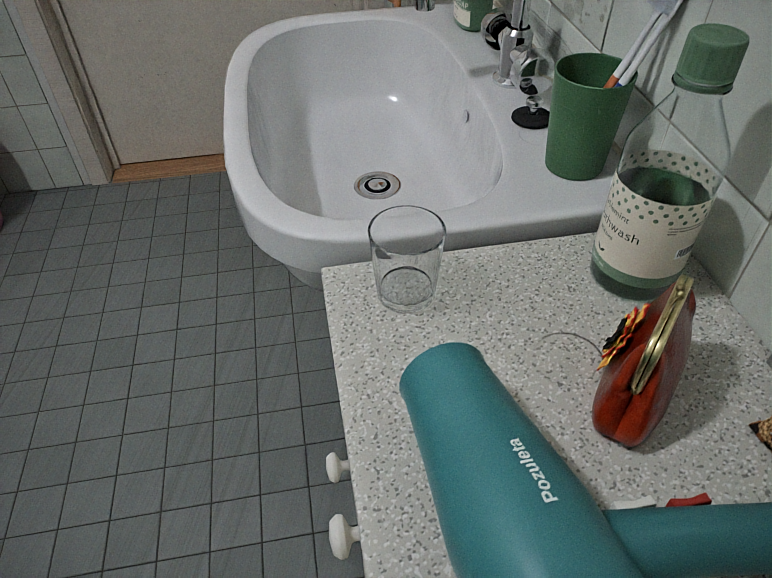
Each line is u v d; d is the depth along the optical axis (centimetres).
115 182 211.4
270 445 137.7
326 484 130.9
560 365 47.1
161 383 150.3
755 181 47.2
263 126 86.2
